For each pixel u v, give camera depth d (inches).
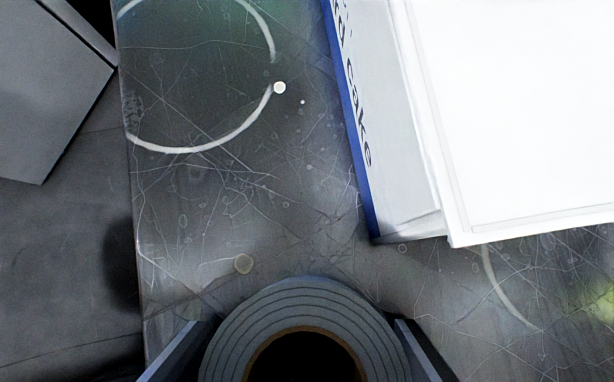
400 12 2.37
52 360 39.66
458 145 2.20
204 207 6.28
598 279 5.93
